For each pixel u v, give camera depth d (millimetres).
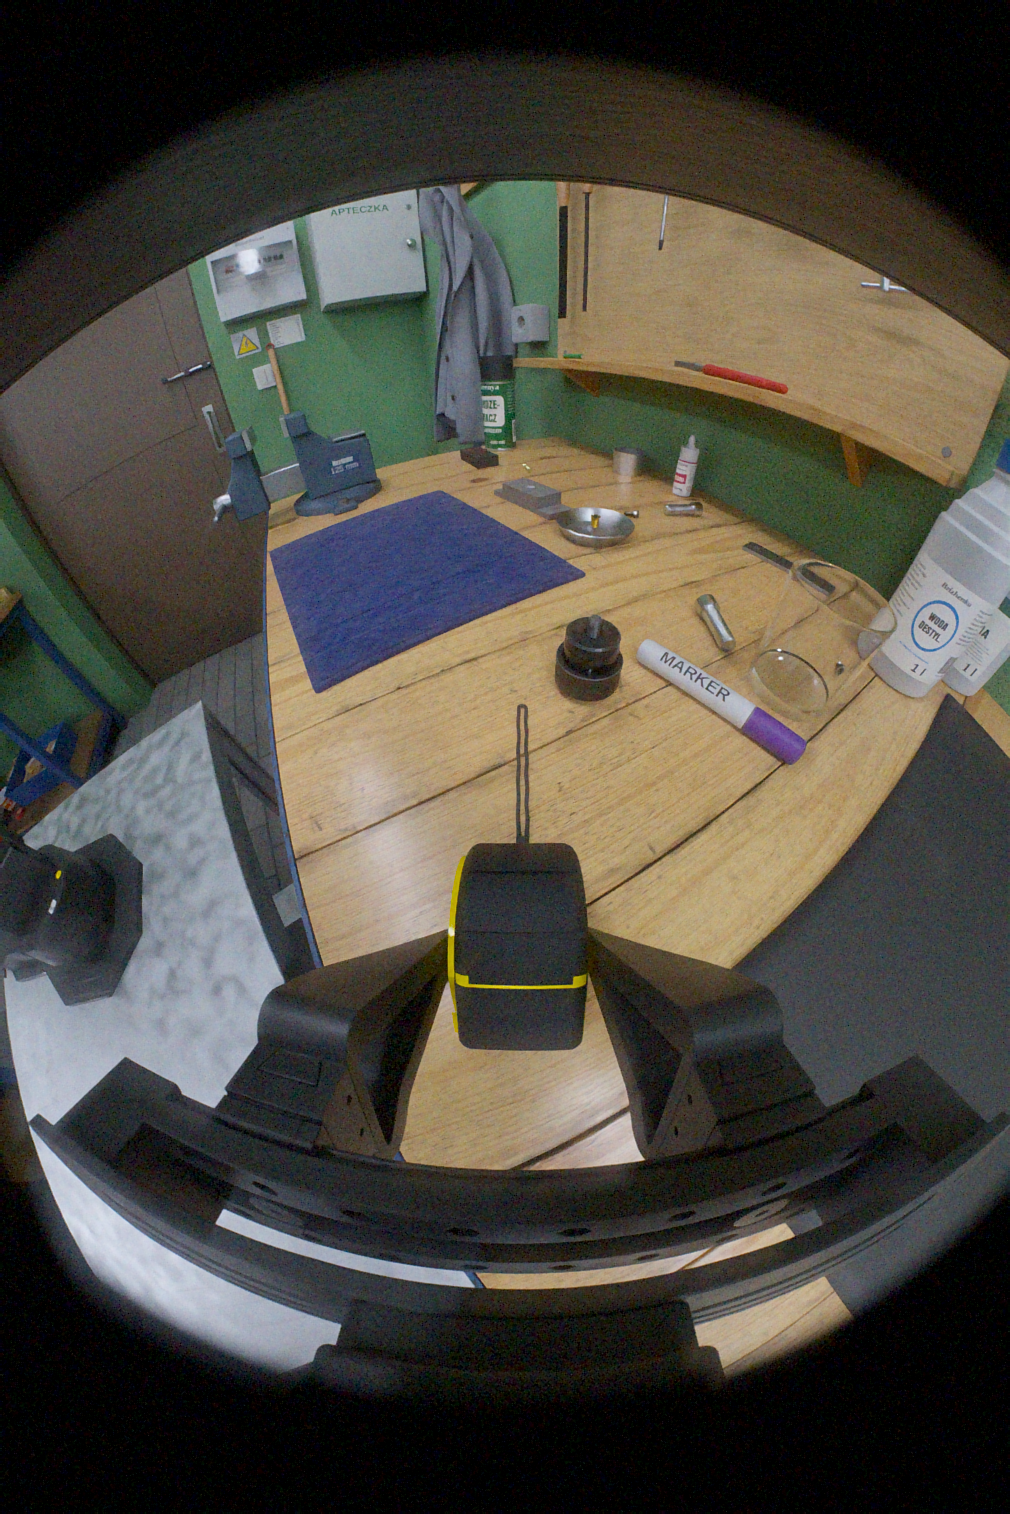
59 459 695
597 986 103
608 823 199
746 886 171
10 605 741
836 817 188
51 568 902
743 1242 62
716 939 157
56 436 630
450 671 274
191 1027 222
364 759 231
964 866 147
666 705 247
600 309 444
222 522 1312
